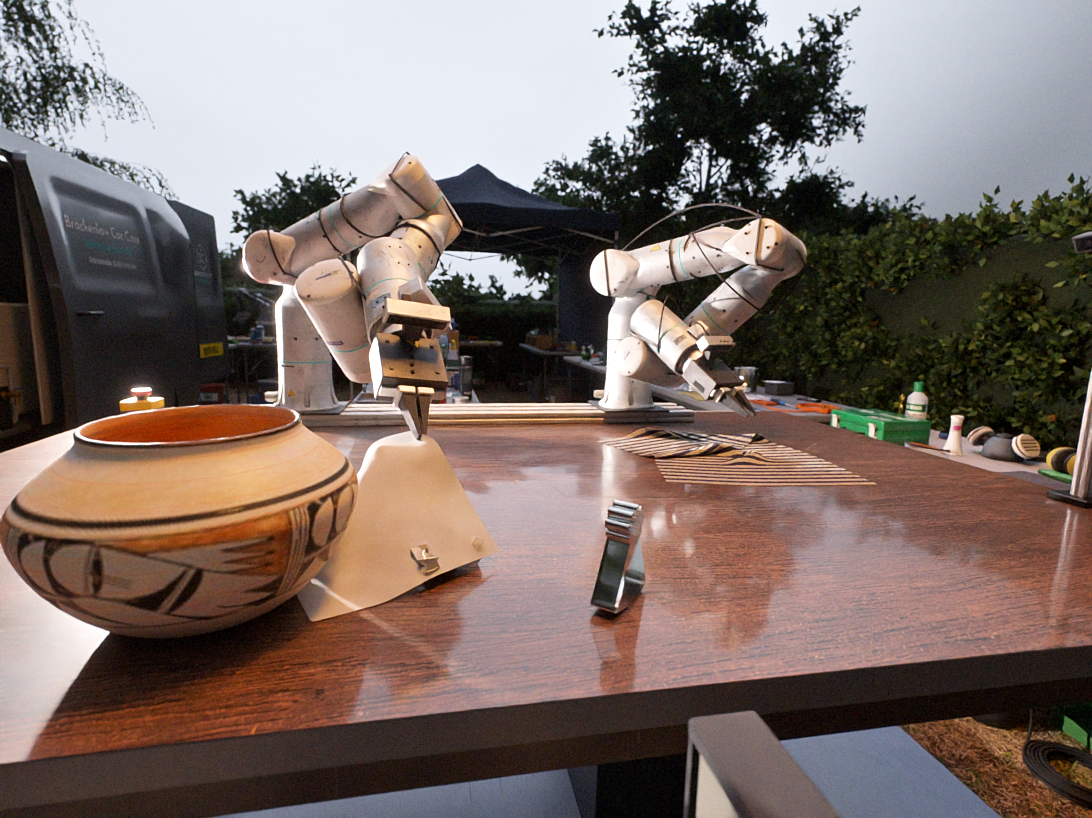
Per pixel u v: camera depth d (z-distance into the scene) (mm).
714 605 572
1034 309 2311
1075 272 2066
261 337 6970
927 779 1197
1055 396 2211
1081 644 521
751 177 19338
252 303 8193
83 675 442
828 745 1284
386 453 694
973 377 2516
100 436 526
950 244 2665
